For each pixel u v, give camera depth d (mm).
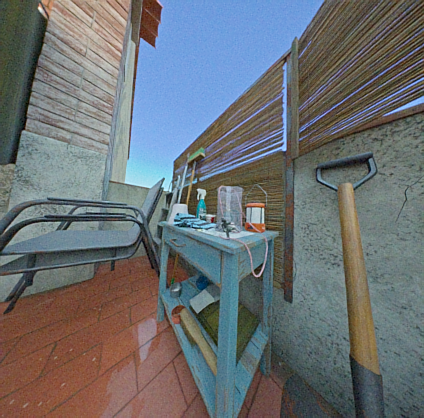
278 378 399
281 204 474
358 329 195
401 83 214
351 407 312
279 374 409
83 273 871
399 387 261
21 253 363
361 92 270
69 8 787
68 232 662
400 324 268
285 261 455
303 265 425
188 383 375
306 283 415
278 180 490
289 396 228
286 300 441
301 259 432
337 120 316
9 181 776
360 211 331
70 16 796
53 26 740
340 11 315
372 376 167
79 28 833
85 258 499
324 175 399
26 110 711
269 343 403
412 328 256
